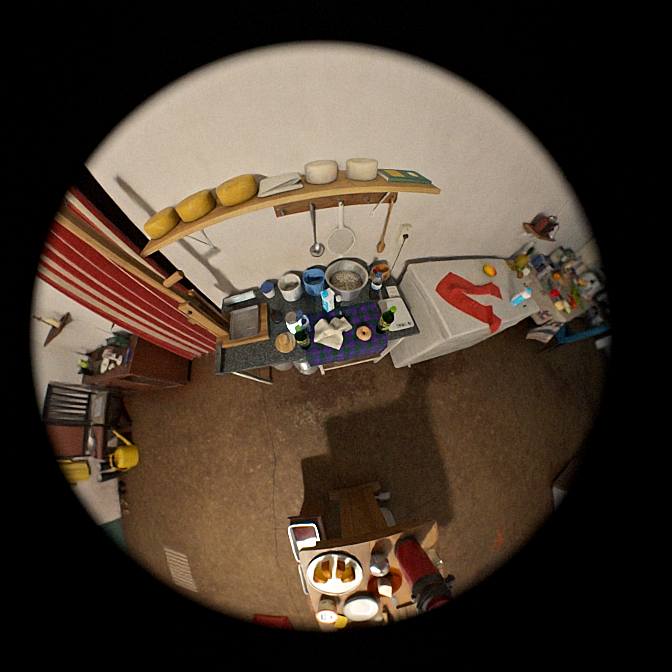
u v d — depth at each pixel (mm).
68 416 777
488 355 1504
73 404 883
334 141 405
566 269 939
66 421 734
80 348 974
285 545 931
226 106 238
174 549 795
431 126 332
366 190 419
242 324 893
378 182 426
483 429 1193
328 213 684
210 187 457
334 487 1163
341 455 1280
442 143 385
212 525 994
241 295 970
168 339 1257
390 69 177
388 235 848
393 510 1018
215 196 495
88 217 260
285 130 350
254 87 210
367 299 936
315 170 393
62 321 535
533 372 1316
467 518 846
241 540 941
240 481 1210
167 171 341
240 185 377
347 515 800
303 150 423
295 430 1402
